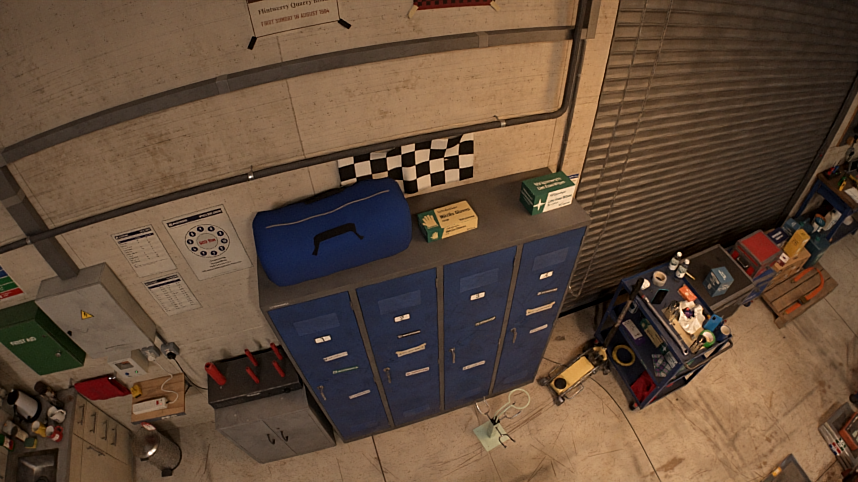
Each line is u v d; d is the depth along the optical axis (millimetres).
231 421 2208
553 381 3166
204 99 1401
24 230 1338
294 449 2685
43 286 1546
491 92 1830
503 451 2864
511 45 1696
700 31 2052
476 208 2022
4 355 1744
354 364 2142
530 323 2492
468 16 1546
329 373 2126
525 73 1817
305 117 1611
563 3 1625
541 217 1980
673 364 2754
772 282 3624
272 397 2335
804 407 2887
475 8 1531
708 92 2406
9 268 1449
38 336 1599
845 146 3715
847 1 2223
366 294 1779
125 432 2600
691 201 3270
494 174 2180
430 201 2057
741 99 2580
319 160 1665
